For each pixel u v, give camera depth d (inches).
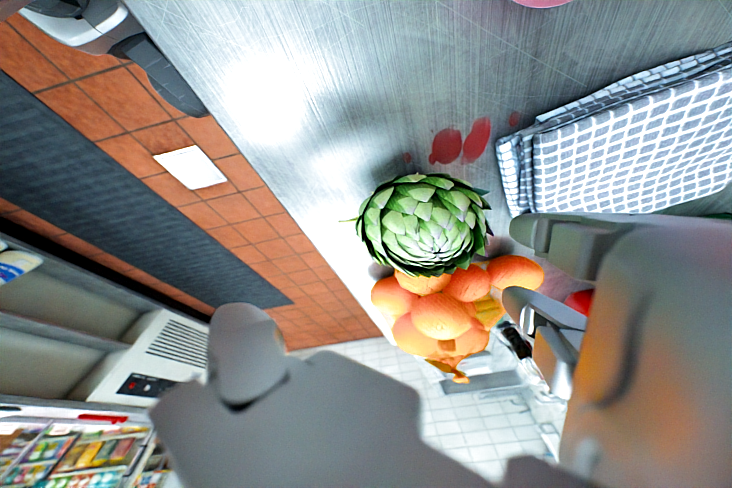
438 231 5.78
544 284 17.64
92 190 41.55
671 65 6.88
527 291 4.96
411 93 7.25
